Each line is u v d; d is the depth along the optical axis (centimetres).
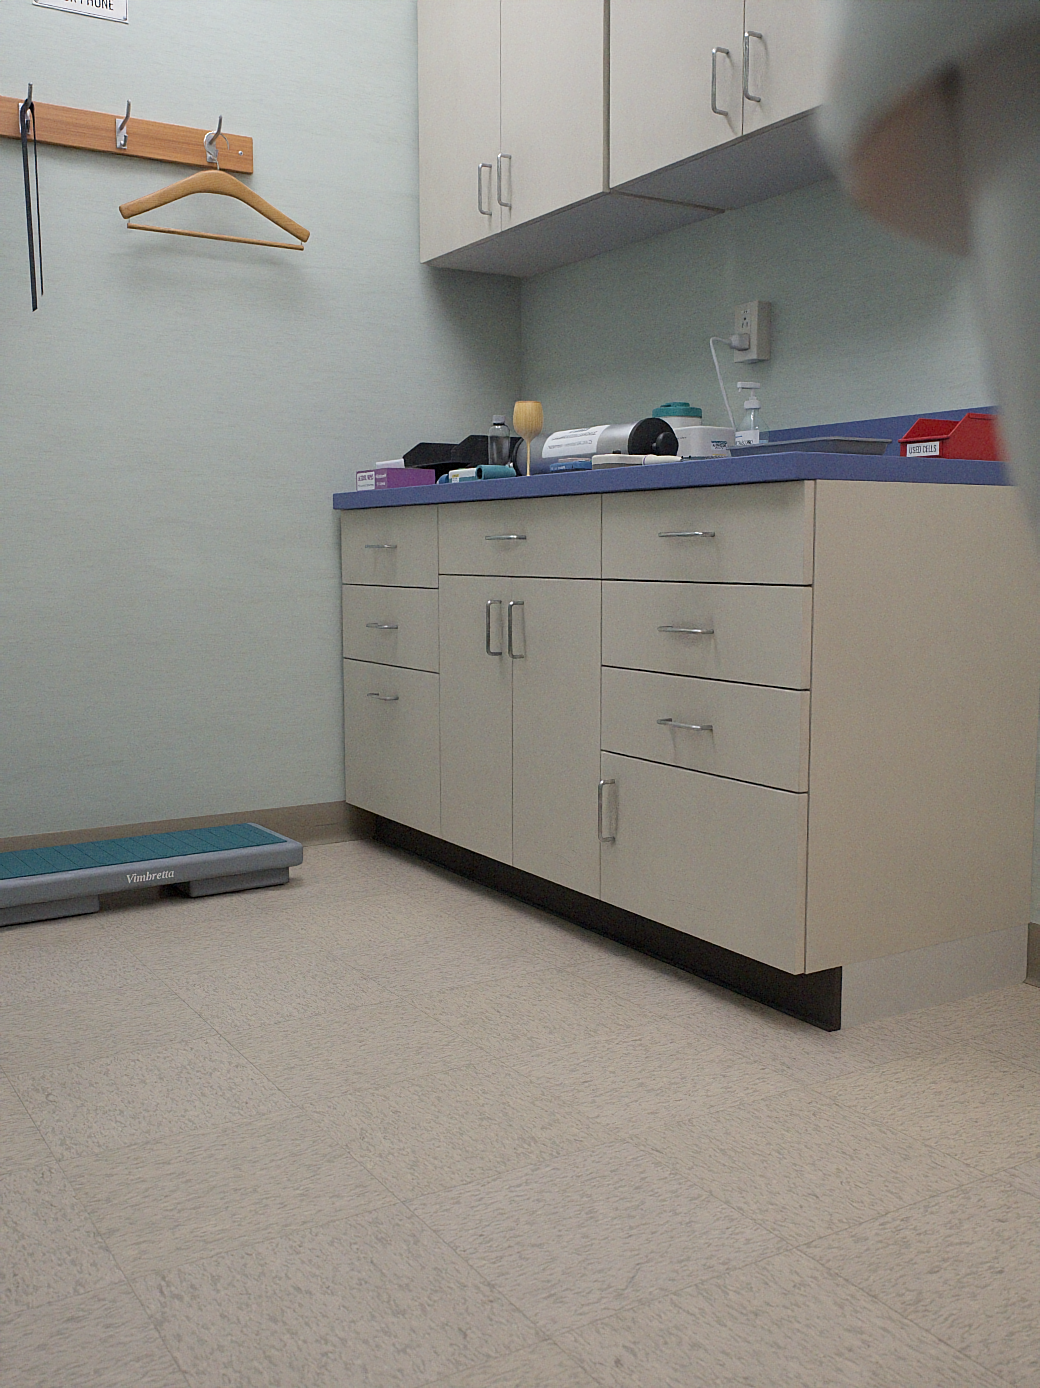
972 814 212.7
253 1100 176.2
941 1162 157.9
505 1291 130.7
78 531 293.0
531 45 279.0
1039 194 20.2
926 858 208.0
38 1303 128.8
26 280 282.6
